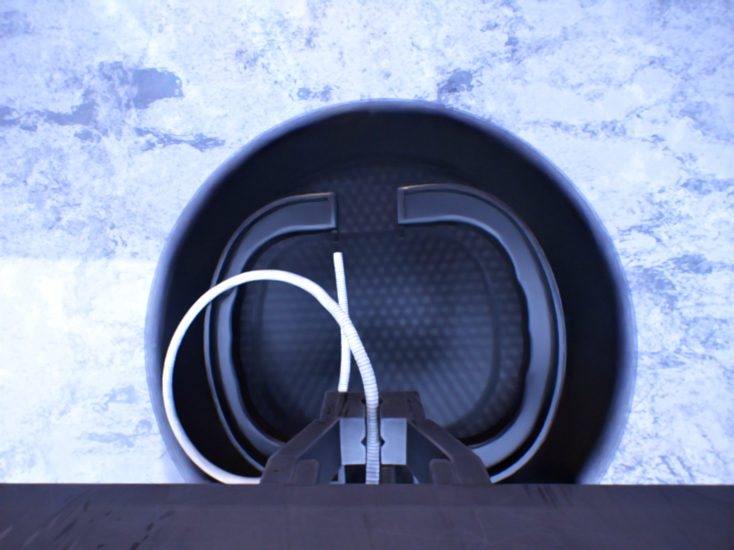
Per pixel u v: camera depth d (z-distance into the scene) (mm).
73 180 306
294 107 291
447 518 58
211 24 306
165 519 60
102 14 318
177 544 56
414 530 57
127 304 290
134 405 281
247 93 296
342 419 99
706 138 255
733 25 261
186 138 298
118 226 297
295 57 295
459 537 55
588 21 272
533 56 274
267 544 55
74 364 289
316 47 294
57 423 286
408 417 99
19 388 292
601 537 55
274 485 67
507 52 276
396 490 65
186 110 301
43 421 288
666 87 262
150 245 292
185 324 172
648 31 267
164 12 312
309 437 91
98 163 305
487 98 275
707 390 240
